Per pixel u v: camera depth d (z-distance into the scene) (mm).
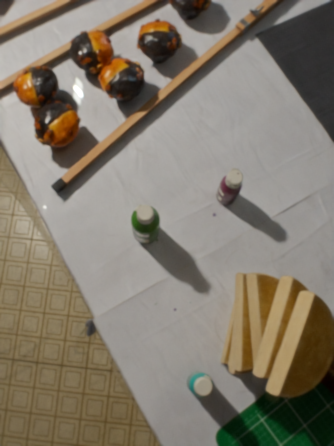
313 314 601
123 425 1429
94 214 823
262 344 632
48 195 829
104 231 816
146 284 794
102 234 815
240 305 676
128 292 790
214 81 893
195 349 771
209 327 781
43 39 908
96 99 877
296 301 626
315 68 904
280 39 918
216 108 879
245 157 856
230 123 872
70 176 818
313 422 743
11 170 1621
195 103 880
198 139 862
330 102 886
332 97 888
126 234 816
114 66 824
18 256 1549
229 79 895
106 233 815
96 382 1458
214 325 782
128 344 771
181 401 751
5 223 1575
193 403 750
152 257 807
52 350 1478
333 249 818
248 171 849
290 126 874
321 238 822
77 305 1515
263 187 843
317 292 799
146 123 867
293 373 588
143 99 879
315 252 816
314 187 844
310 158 859
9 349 1475
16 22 894
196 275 801
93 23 919
